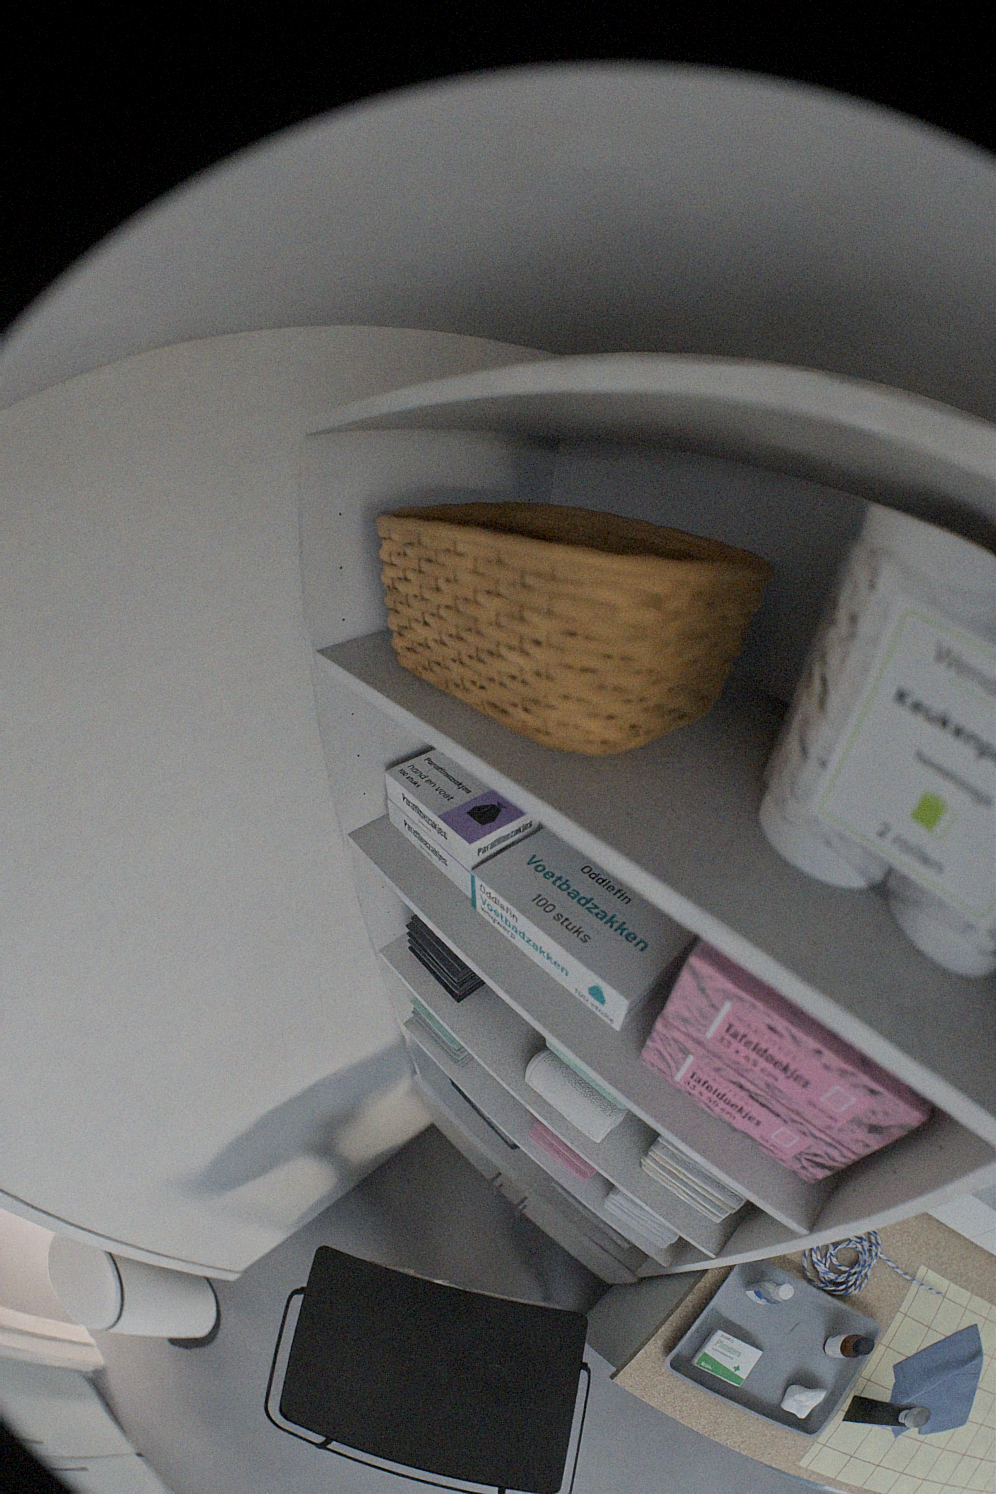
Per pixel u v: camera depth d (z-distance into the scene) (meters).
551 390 0.174
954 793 0.239
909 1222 0.775
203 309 0.103
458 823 0.598
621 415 0.239
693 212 0.091
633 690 0.350
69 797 0.333
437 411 0.254
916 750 0.243
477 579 0.319
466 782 0.658
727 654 0.419
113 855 0.414
